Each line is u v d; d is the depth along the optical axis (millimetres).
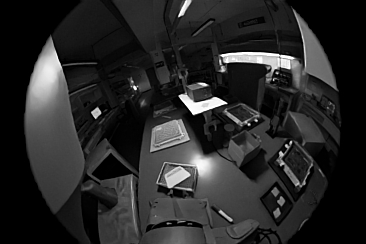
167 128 781
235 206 249
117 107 2767
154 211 91
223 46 3031
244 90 1228
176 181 398
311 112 433
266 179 280
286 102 1381
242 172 375
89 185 244
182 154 590
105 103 2539
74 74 1128
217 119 793
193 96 566
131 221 255
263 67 745
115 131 3066
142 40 1423
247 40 2957
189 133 744
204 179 416
